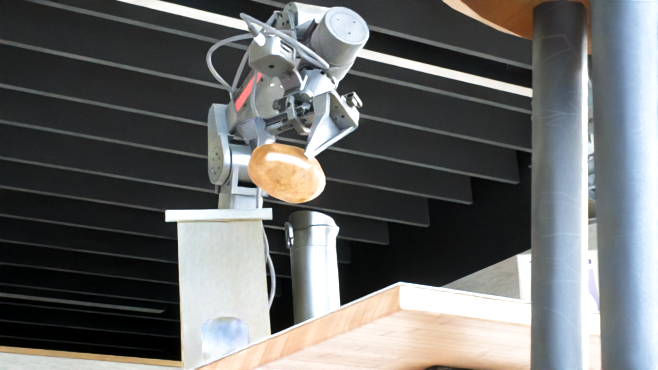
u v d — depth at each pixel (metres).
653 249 0.360
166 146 7.739
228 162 2.106
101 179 8.423
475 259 8.823
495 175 8.480
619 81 0.382
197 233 1.929
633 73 0.381
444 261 9.054
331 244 1.927
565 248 0.583
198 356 1.853
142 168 8.108
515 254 8.544
